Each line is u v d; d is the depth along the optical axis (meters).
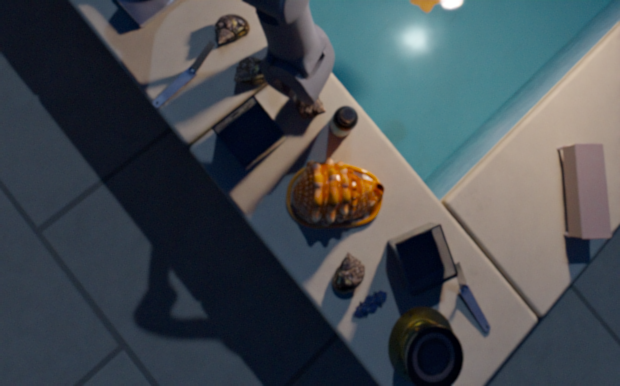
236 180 0.970
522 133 1.101
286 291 1.404
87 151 1.395
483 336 0.986
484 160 1.078
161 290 1.349
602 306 1.557
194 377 1.316
